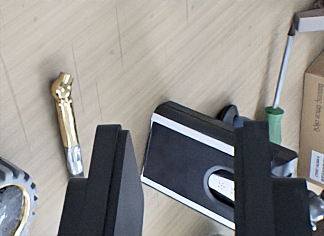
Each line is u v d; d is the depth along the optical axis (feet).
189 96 1.920
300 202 0.410
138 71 1.659
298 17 2.240
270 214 0.379
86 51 1.464
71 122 1.442
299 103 2.651
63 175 1.583
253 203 0.387
